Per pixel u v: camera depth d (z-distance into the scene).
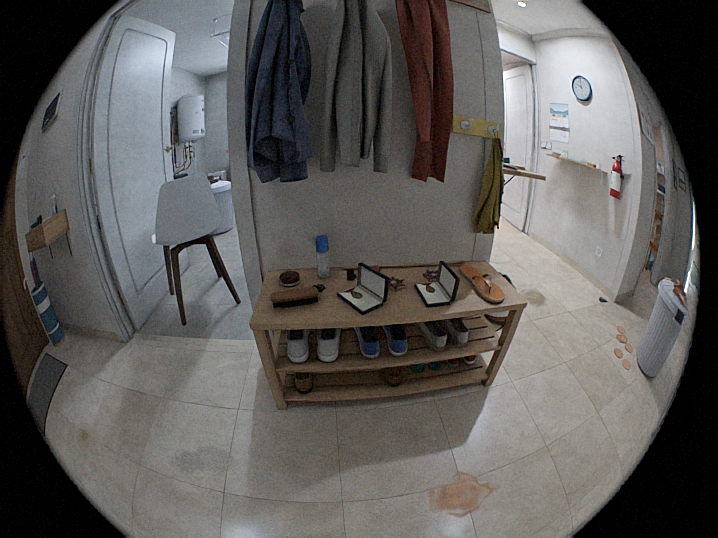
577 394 0.850
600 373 0.903
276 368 0.876
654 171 0.912
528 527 0.359
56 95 0.405
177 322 1.449
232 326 1.453
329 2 0.627
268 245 1.037
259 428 0.889
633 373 0.773
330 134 0.789
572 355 1.088
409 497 0.630
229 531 0.456
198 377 1.090
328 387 1.012
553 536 0.218
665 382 0.465
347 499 0.638
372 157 0.921
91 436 0.563
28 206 0.689
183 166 3.693
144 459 0.615
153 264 1.560
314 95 0.807
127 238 1.255
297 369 0.879
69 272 0.980
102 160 0.918
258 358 1.243
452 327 0.986
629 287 1.405
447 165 0.946
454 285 0.815
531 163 2.474
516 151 2.766
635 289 1.422
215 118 4.242
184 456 0.700
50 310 0.940
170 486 0.552
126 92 0.948
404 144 0.905
